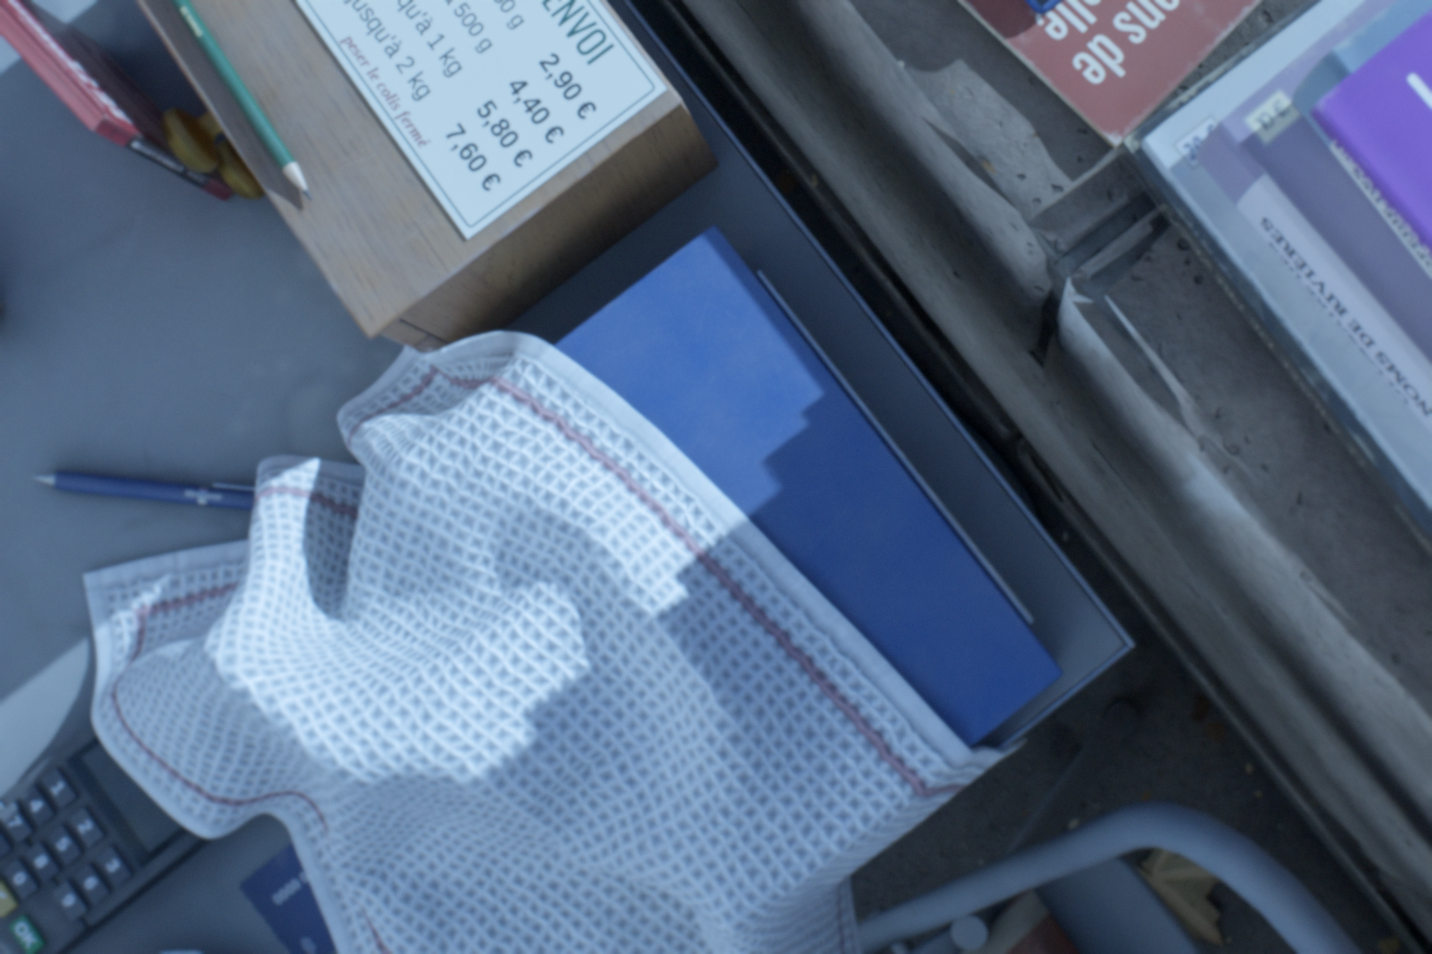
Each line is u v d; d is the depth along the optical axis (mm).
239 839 975
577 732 880
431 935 938
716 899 868
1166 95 884
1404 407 808
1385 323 763
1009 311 1116
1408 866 1267
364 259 891
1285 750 1500
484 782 865
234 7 924
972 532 993
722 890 867
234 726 903
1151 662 1676
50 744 991
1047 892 1212
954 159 916
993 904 1212
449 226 893
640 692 885
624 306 942
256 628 896
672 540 904
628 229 1031
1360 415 812
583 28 909
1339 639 846
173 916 967
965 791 1659
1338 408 826
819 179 1711
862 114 1101
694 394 930
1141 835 961
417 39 913
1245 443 853
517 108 902
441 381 1006
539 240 944
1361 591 836
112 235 1056
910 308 1680
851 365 1017
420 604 923
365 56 912
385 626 923
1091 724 1666
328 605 955
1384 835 1262
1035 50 892
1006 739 968
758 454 922
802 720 882
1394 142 700
